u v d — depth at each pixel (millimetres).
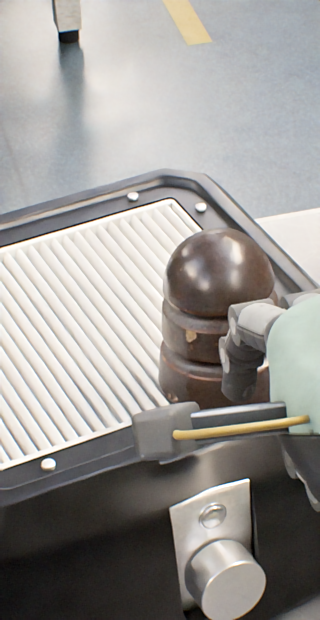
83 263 957
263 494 833
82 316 914
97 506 802
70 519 798
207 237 813
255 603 841
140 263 957
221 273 802
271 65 3145
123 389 860
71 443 826
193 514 821
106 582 816
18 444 840
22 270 965
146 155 2895
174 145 2919
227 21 3297
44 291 938
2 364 888
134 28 3286
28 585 801
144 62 3171
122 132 2961
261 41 3224
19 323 918
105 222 988
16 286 938
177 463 814
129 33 3269
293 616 876
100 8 3361
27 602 805
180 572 836
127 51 3209
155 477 810
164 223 988
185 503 815
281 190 2789
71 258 972
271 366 623
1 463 823
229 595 829
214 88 3080
